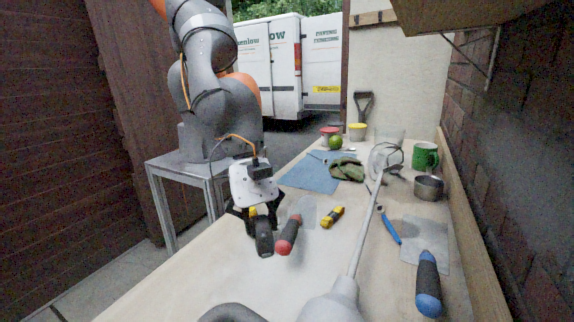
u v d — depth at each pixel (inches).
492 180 19.15
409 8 12.46
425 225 22.83
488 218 19.01
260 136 20.54
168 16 22.13
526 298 12.22
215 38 20.41
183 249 21.62
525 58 15.49
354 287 14.14
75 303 48.95
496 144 19.25
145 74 53.25
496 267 15.99
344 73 61.95
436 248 19.97
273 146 141.34
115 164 56.89
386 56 56.26
